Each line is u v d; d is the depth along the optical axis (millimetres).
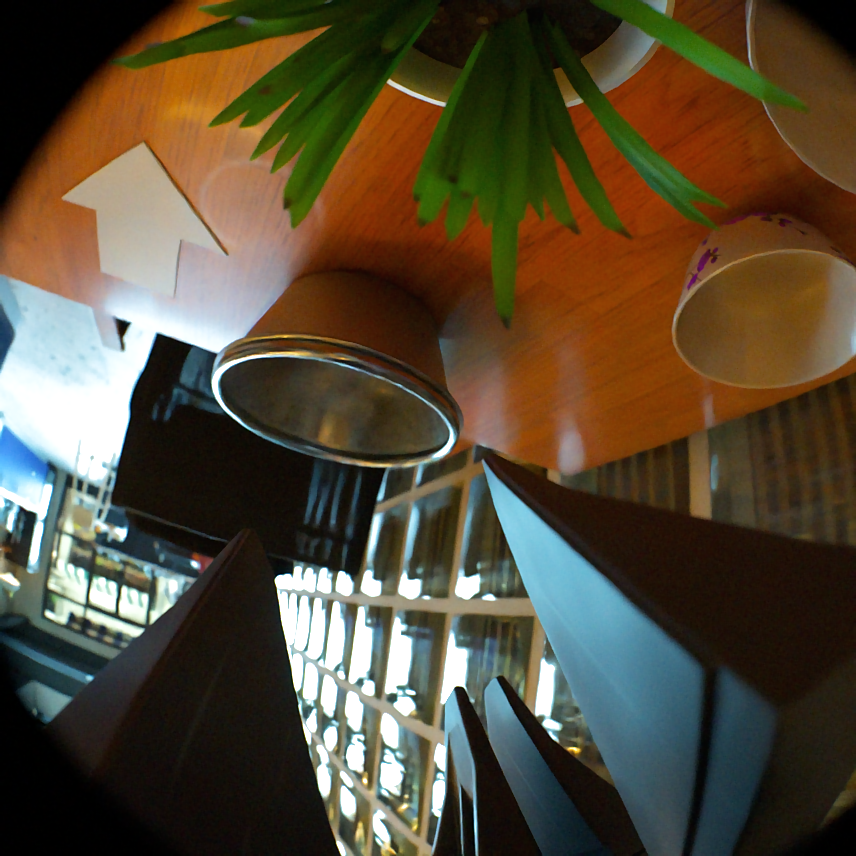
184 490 702
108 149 151
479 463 720
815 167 97
